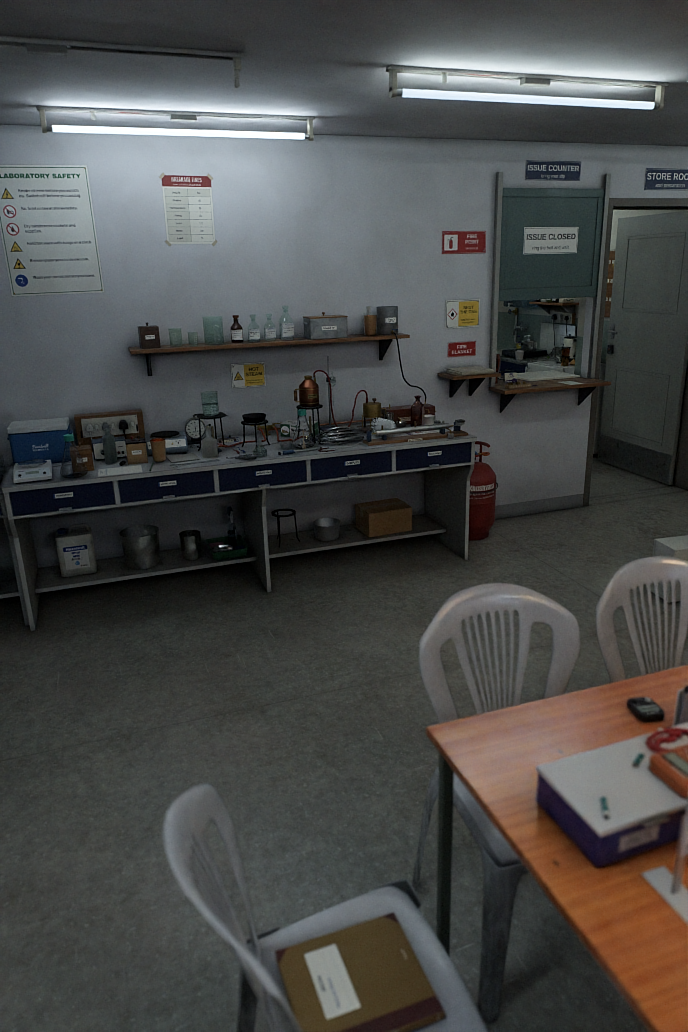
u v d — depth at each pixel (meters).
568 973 1.843
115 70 2.665
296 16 2.155
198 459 3.817
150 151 3.787
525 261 4.642
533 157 4.477
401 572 4.306
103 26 2.194
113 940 1.970
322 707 2.995
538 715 1.604
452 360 4.700
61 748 2.780
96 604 3.997
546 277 4.724
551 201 4.580
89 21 2.148
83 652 3.488
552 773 1.297
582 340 5.070
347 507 4.763
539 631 3.568
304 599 3.987
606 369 6.348
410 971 1.359
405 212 4.318
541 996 1.787
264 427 4.339
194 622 3.758
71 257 3.810
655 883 1.158
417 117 3.642
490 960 1.687
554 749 1.490
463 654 1.949
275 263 4.159
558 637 1.995
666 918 1.099
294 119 3.555
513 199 4.494
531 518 5.164
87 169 3.716
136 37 2.304
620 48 2.567
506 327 8.030
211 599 4.019
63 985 1.848
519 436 5.035
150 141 3.773
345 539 4.517
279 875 2.167
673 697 1.656
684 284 5.400
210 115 3.398
